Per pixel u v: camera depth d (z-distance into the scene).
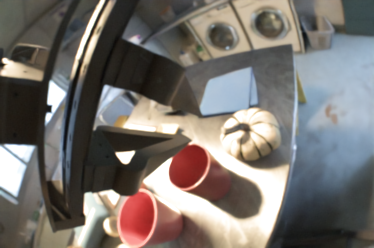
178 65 0.061
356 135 0.672
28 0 0.662
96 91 0.051
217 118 0.390
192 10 1.746
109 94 1.428
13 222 0.975
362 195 0.459
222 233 0.226
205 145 0.364
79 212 0.067
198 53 2.339
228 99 0.388
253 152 0.232
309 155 0.887
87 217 0.381
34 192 1.397
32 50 0.066
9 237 0.807
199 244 0.234
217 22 1.602
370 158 0.514
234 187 0.265
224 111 0.371
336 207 0.572
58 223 0.058
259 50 0.445
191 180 0.301
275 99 0.314
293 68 0.324
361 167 0.553
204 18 1.647
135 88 0.061
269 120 0.230
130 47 0.051
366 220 0.343
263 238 0.183
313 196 0.726
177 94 0.082
